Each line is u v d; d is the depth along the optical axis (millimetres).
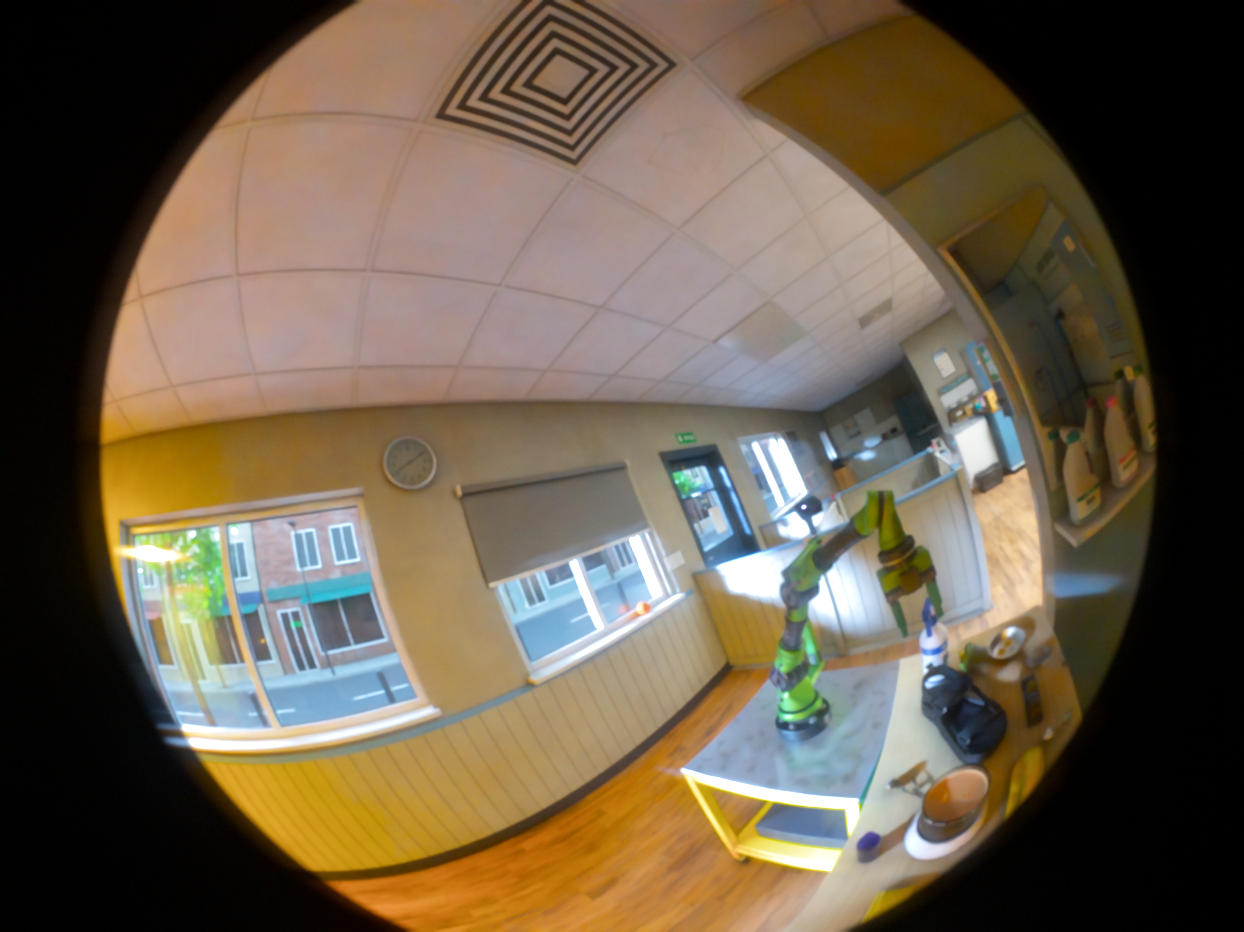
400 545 1433
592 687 1726
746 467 4263
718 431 4161
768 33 348
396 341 1284
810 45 358
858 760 398
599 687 1752
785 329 2821
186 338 361
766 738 674
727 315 2288
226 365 654
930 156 347
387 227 757
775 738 655
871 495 413
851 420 9163
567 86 534
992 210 277
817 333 3216
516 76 455
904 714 368
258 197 291
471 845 687
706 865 534
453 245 987
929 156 349
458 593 1533
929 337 4559
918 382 6459
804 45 367
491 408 2183
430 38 205
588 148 808
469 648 1422
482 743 1161
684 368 2945
